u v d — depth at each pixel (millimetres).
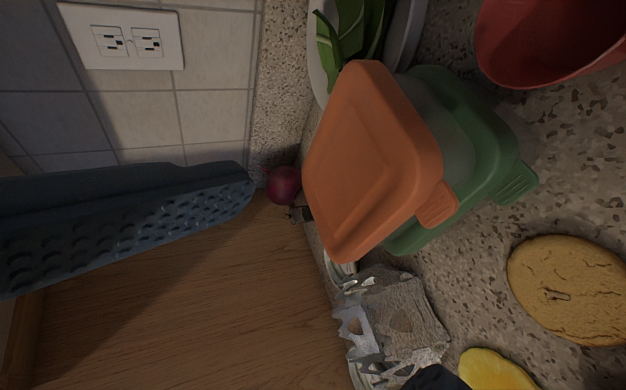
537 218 187
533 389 201
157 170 65
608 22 144
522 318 206
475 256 233
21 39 303
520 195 155
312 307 520
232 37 362
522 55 172
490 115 161
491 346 232
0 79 329
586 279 160
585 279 161
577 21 155
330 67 325
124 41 327
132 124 425
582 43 154
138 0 303
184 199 67
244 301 502
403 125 139
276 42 371
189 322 467
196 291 496
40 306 434
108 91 374
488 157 156
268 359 459
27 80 337
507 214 204
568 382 186
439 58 238
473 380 246
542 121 177
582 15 153
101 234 55
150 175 63
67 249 52
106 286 472
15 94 346
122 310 457
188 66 377
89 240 53
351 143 184
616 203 153
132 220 58
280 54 387
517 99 188
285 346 475
